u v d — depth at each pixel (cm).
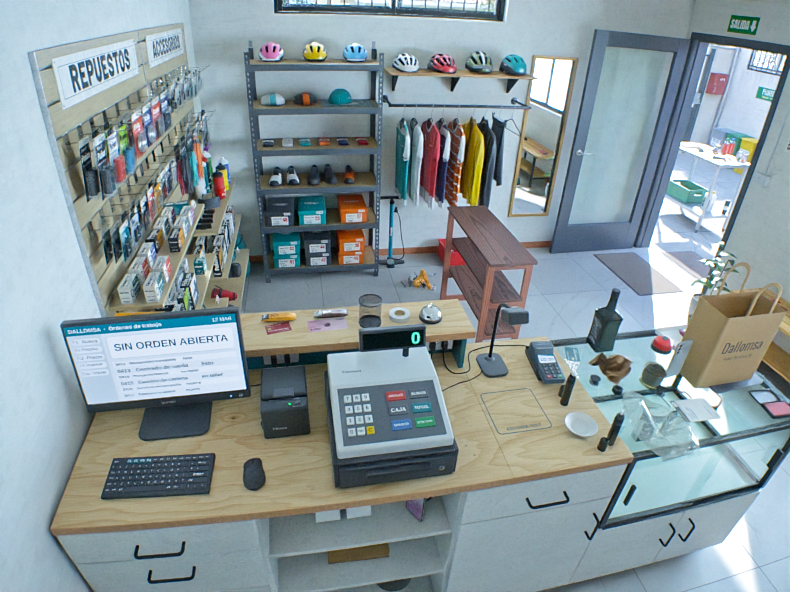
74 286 145.3
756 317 158.7
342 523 152.4
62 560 120.4
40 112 127.0
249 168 390.2
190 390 142.5
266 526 142.6
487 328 307.6
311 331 164.6
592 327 190.2
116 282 176.1
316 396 162.9
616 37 373.1
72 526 115.5
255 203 406.5
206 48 338.2
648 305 396.6
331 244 440.0
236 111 365.4
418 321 172.4
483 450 145.7
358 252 407.2
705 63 787.4
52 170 133.9
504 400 164.8
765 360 312.2
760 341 166.2
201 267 245.9
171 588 136.6
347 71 366.1
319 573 162.2
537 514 150.9
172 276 186.9
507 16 365.8
